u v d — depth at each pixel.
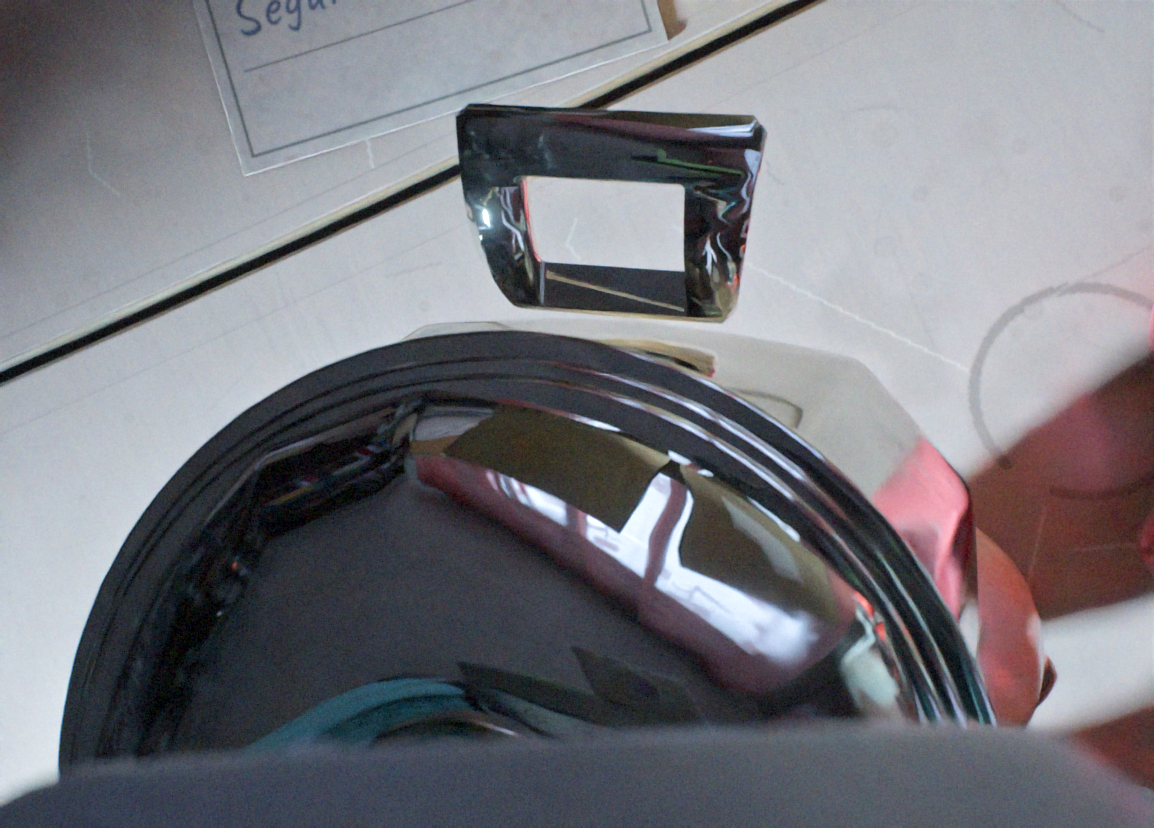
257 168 0.392
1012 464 0.369
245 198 0.393
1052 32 0.372
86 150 0.398
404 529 0.119
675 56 0.385
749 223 0.156
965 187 0.373
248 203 0.393
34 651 0.395
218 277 0.400
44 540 0.395
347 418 0.131
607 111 0.155
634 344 0.160
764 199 0.378
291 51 0.392
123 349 0.395
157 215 0.396
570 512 0.119
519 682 0.115
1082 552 0.367
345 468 0.124
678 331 0.177
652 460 0.124
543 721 0.115
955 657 0.125
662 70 0.391
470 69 0.387
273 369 0.391
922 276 0.373
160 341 0.394
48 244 0.398
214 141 0.395
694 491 0.123
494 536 0.118
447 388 0.130
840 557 0.123
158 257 0.395
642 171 0.154
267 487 0.127
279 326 0.391
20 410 0.398
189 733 0.123
